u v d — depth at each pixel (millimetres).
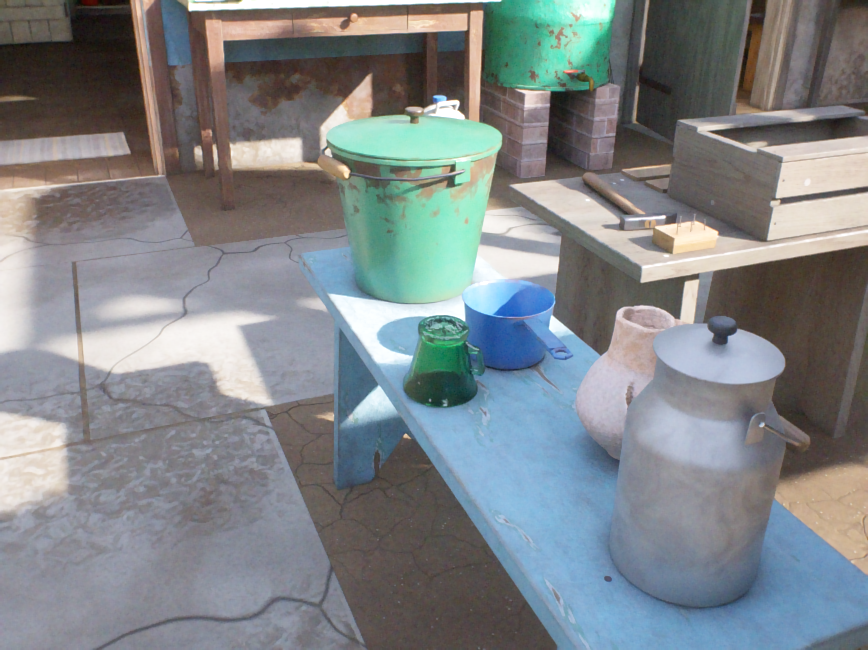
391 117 1439
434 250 1351
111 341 2232
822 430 1893
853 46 4943
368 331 1313
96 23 8055
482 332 1188
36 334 2263
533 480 977
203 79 3404
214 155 3656
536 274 2673
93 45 6825
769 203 1518
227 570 1472
